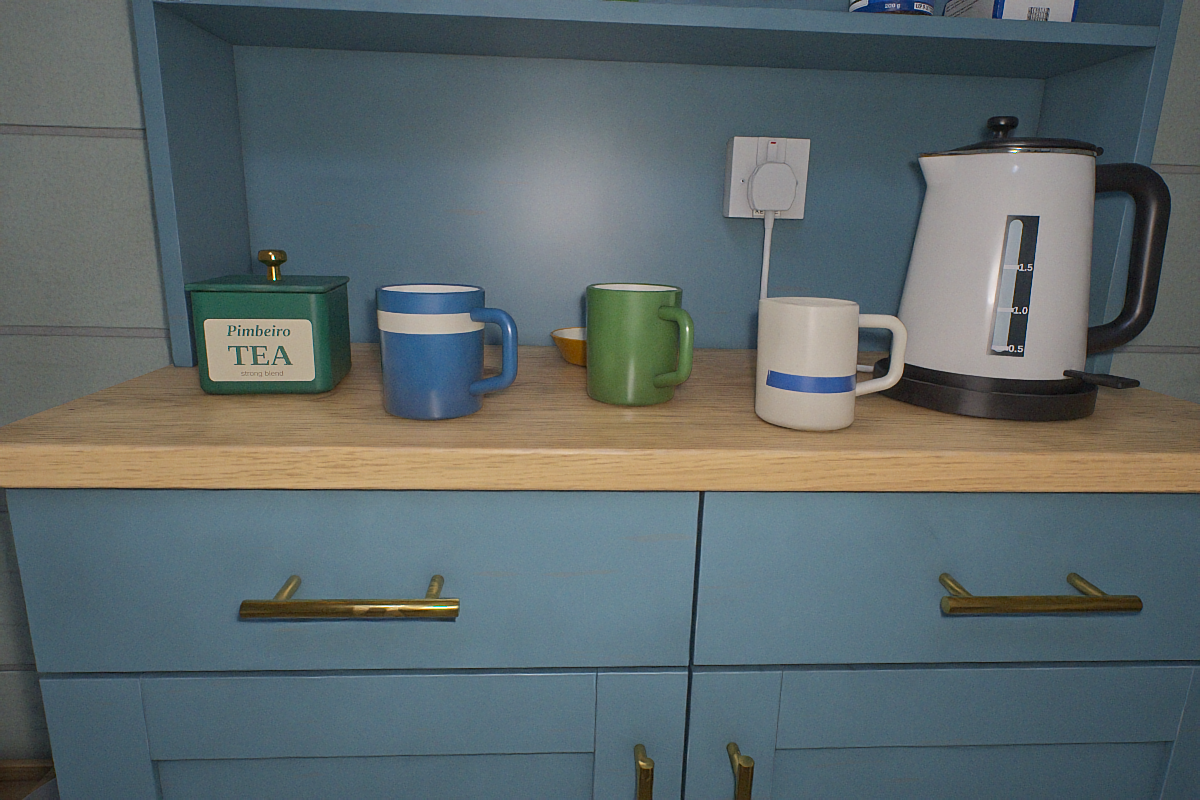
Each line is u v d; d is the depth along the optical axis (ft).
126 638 1.670
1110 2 2.400
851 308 1.695
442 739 1.784
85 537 1.607
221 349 1.896
